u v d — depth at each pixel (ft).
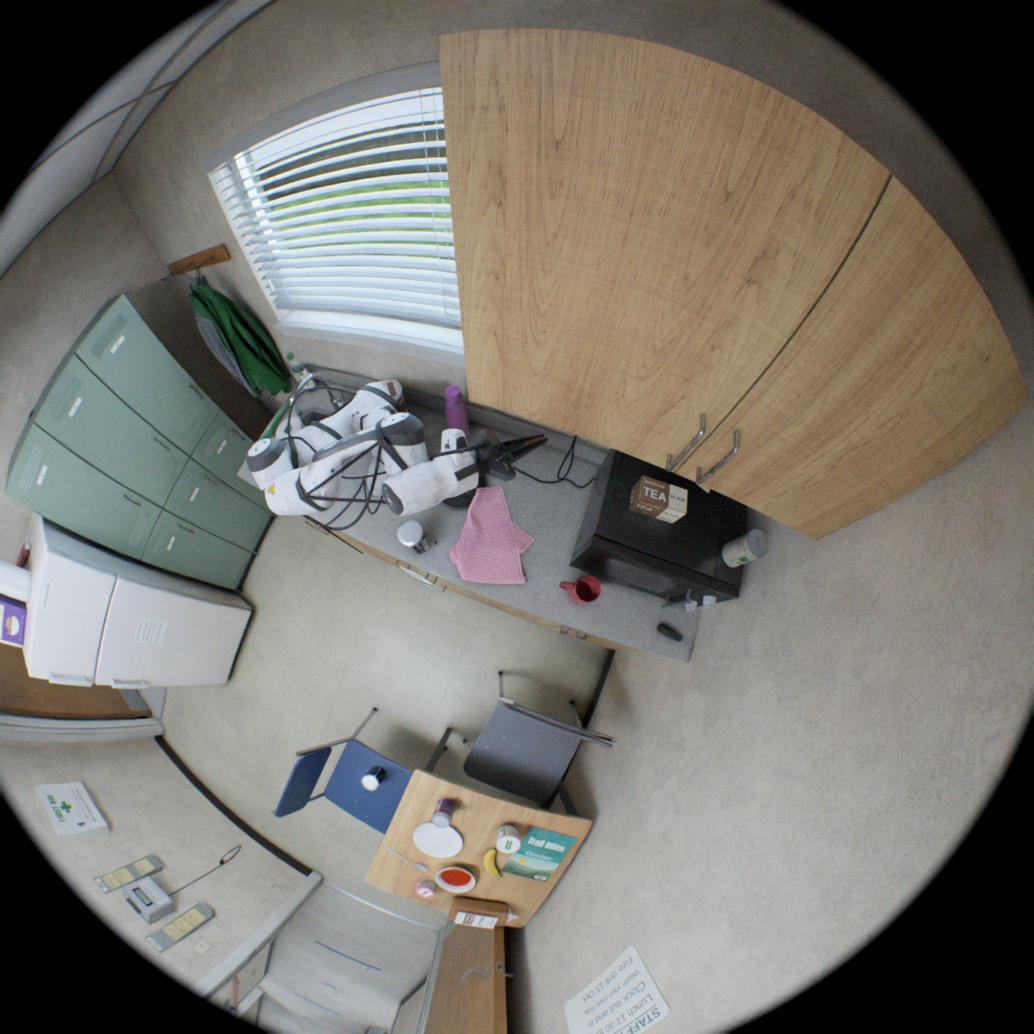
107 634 2.094
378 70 0.663
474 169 0.767
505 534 3.526
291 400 3.242
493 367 1.766
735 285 0.801
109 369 1.921
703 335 1.059
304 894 2.498
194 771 3.982
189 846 1.823
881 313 0.464
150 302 2.684
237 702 5.002
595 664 5.644
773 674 1.716
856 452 1.001
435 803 2.801
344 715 5.165
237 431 4.693
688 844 1.360
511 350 1.599
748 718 1.731
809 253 0.520
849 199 0.256
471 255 1.143
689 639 3.092
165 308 3.052
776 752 1.257
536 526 3.608
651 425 1.673
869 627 0.994
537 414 2.006
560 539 3.552
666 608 3.239
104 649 1.996
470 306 1.415
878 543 1.108
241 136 0.941
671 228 0.742
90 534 2.138
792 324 0.781
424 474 1.945
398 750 4.951
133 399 2.493
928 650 0.486
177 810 2.472
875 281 0.399
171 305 3.145
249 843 3.106
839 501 1.322
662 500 2.458
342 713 5.178
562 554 3.488
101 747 1.968
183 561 4.164
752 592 2.436
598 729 4.434
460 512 3.667
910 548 0.820
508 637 5.868
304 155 1.332
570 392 1.717
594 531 2.634
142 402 2.668
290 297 3.182
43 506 1.249
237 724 4.785
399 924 2.877
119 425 2.376
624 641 3.119
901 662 0.647
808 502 1.500
